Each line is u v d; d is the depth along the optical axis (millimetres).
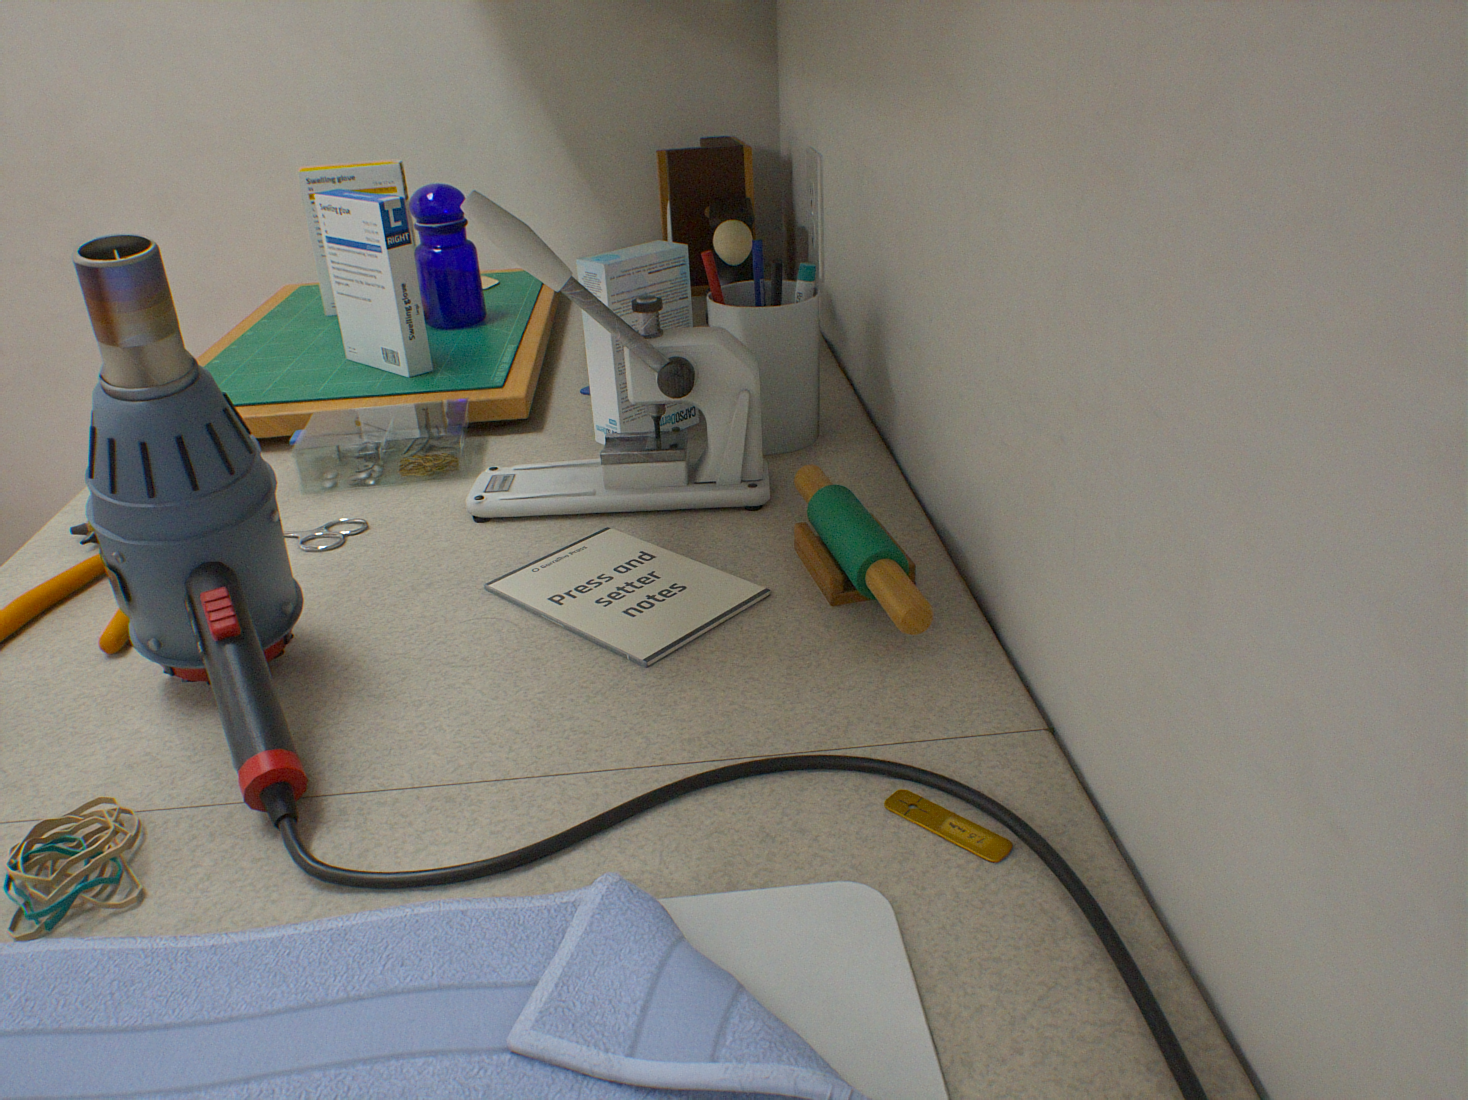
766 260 1491
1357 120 282
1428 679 274
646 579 701
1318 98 298
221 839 505
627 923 418
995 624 648
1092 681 502
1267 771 355
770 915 443
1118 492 456
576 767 541
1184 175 377
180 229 1405
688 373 745
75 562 773
